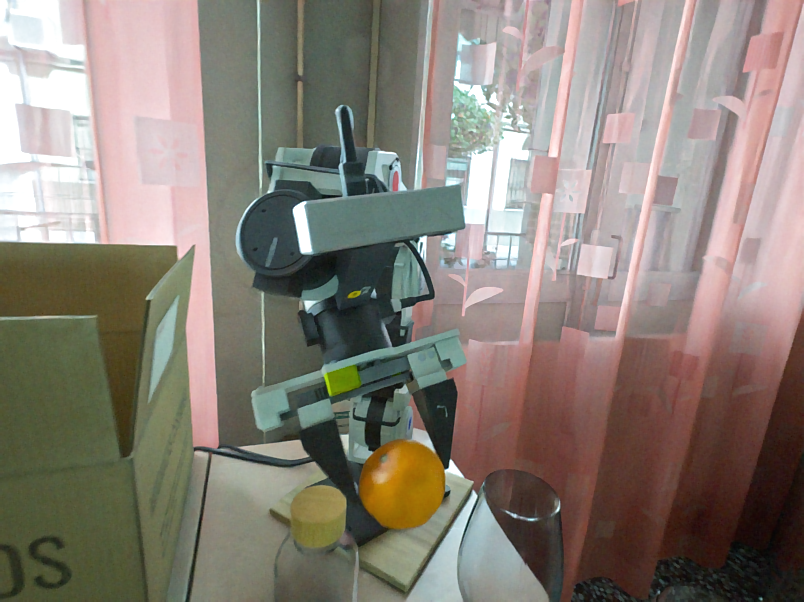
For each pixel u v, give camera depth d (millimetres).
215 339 924
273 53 822
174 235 676
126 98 606
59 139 657
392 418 538
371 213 211
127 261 603
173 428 515
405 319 518
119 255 598
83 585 346
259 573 490
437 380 310
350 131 211
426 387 303
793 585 1236
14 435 296
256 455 701
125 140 619
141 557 358
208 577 481
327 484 618
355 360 297
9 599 329
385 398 553
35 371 283
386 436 538
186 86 644
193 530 545
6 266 556
